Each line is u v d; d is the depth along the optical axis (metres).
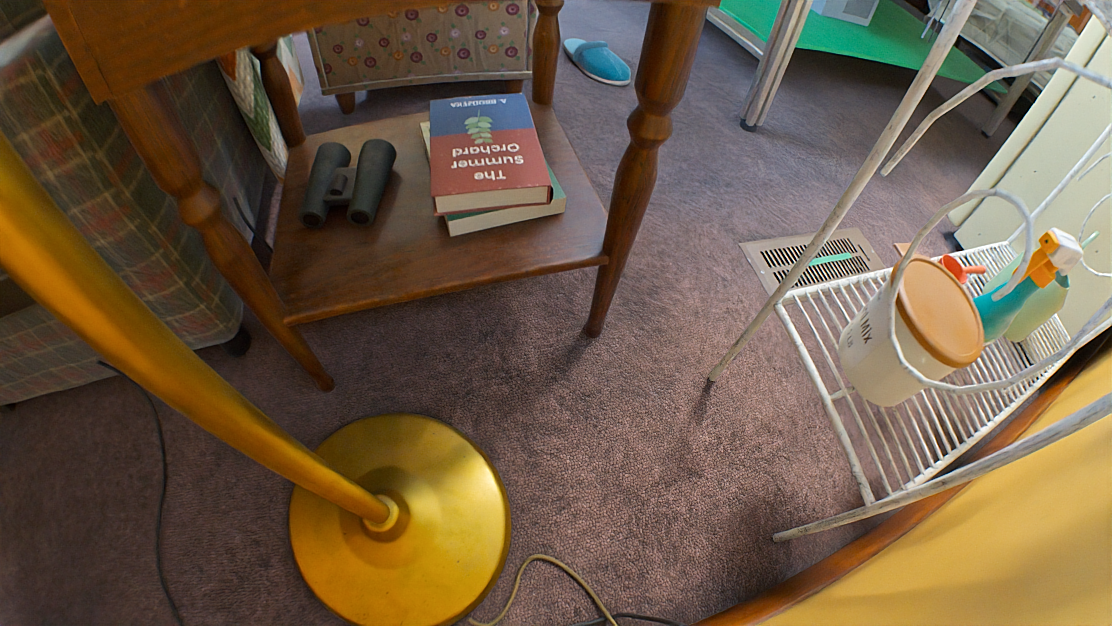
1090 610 0.083
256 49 0.434
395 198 0.528
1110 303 0.126
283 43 0.654
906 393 0.362
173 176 0.246
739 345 0.541
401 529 0.444
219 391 0.166
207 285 0.433
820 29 0.911
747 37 0.855
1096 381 0.410
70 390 0.530
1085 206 0.471
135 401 0.540
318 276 0.463
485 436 0.569
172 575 0.423
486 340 0.640
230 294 0.480
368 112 0.921
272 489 0.506
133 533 0.439
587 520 0.521
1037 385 0.421
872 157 0.286
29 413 0.492
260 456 0.210
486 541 0.475
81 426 0.502
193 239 0.402
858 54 0.865
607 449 0.569
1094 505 0.152
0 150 0.055
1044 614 0.109
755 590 0.476
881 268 0.771
